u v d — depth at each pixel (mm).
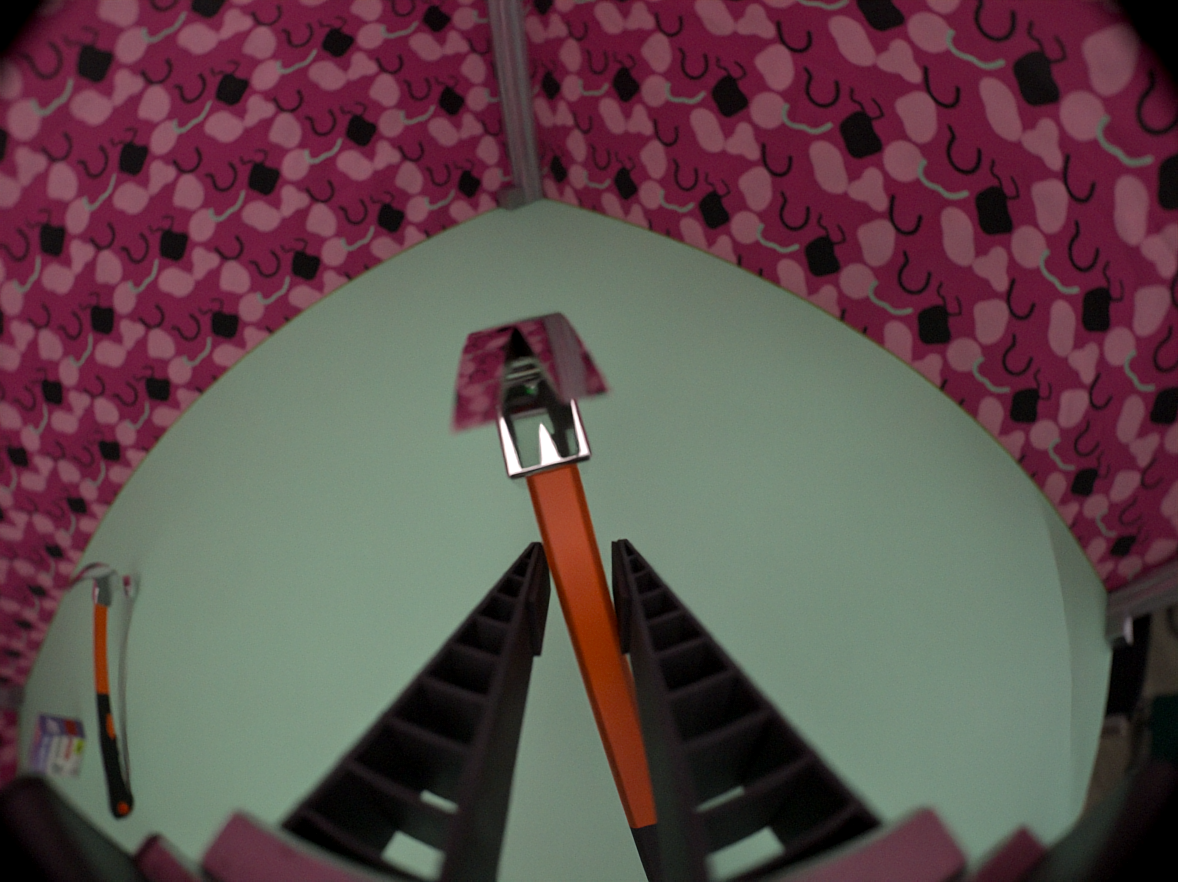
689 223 438
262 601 217
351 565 236
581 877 116
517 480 95
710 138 327
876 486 247
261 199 300
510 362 66
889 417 284
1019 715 95
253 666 185
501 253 477
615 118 387
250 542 246
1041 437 193
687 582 222
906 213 225
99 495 241
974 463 246
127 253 172
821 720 160
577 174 509
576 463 94
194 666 173
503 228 530
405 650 203
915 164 183
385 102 330
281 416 329
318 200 365
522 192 565
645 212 476
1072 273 90
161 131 115
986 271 184
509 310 393
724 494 255
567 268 438
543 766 163
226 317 354
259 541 247
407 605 220
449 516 257
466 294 420
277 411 334
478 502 263
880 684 164
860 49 132
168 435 337
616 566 91
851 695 165
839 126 215
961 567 195
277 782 133
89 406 195
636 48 282
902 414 285
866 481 250
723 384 314
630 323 367
